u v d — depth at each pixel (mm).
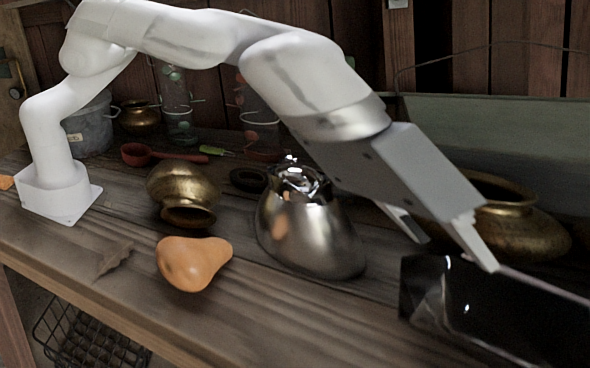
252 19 352
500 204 327
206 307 363
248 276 392
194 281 366
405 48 561
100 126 774
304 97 269
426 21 592
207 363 328
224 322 343
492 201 330
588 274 328
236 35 332
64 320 874
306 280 374
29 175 624
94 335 814
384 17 565
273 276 386
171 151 737
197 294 380
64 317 883
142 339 419
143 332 413
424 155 241
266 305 353
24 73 1185
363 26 647
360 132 257
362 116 254
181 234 479
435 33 579
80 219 554
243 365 302
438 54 577
